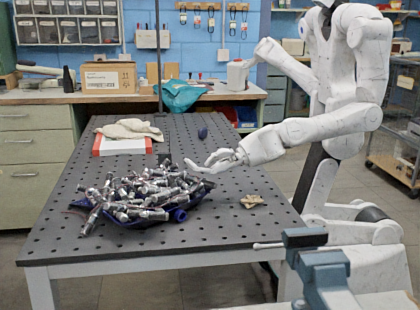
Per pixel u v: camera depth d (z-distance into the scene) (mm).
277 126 1104
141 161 1382
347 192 2949
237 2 2444
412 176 2789
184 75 2565
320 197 1562
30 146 2093
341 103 1383
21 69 2198
